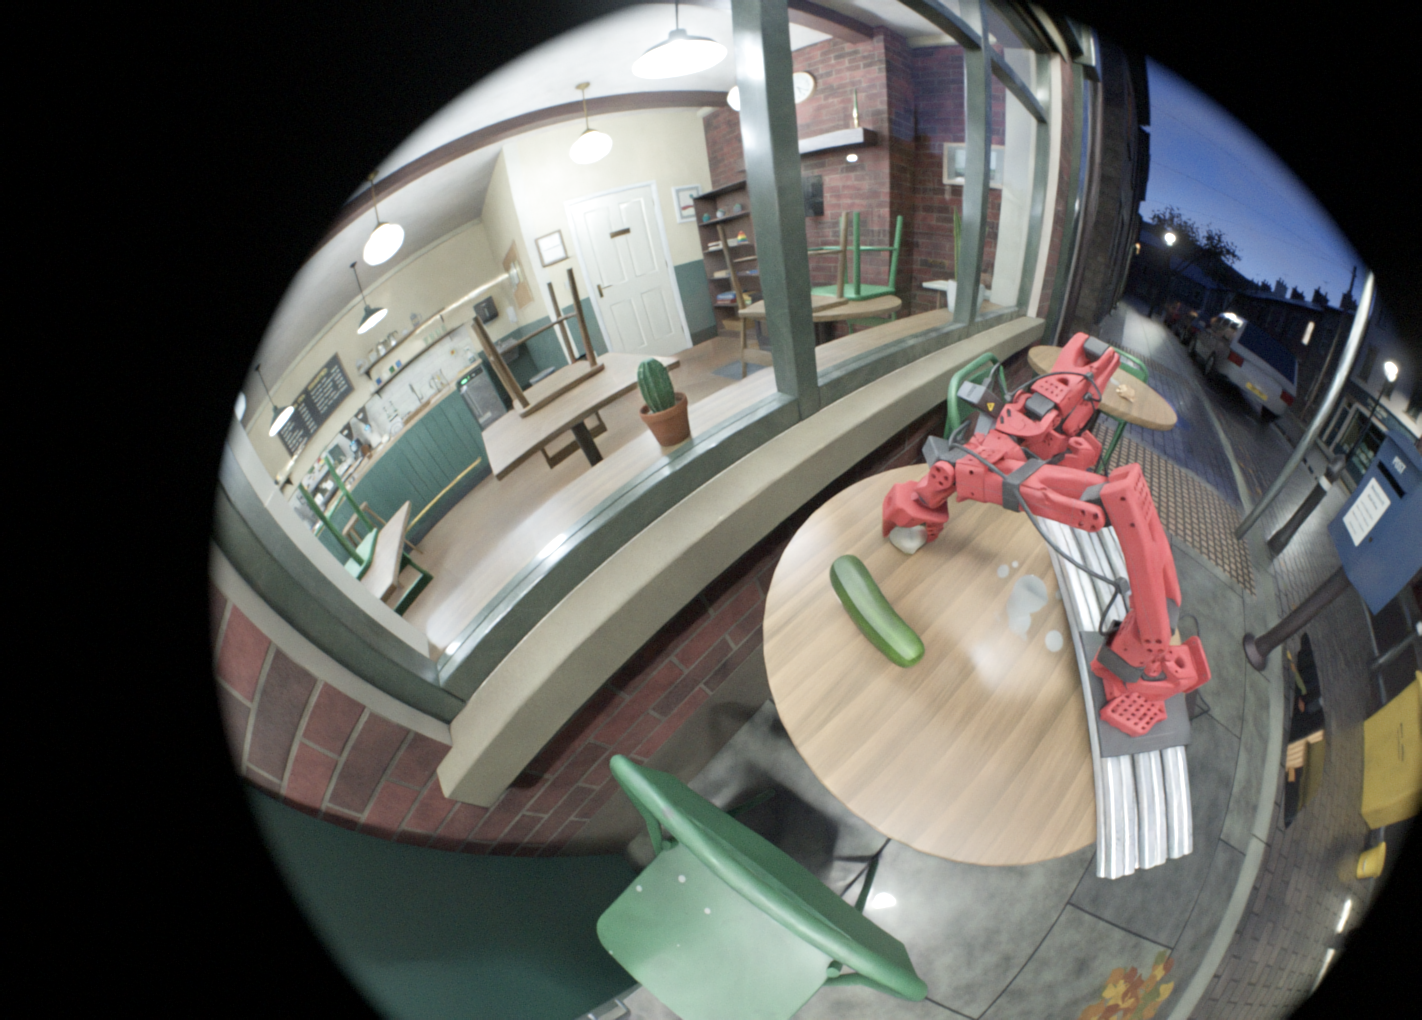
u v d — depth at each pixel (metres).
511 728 0.322
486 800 0.306
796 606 0.430
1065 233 0.968
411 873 0.165
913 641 0.352
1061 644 0.380
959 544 0.475
